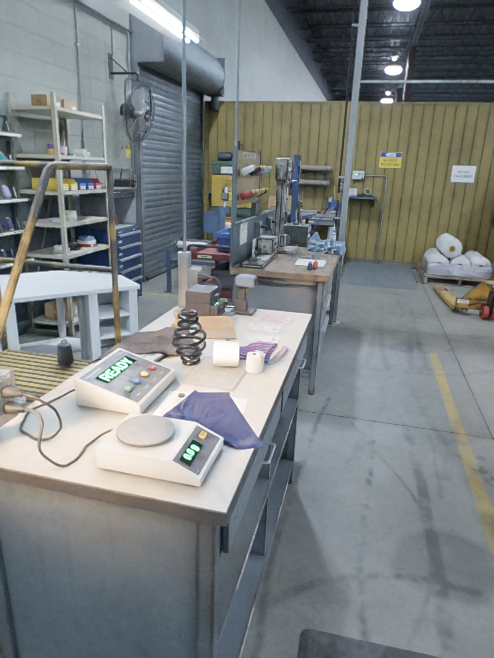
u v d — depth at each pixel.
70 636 1.213
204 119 8.436
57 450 1.123
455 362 4.271
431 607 1.831
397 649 1.659
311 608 1.809
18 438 1.166
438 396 3.598
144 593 1.103
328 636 1.695
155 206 6.973
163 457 1.015
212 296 2.083
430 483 2.574
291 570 1.978
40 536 1.130
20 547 1.158
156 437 1.062
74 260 5.214
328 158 8.317
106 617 1.159
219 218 5.801
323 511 2.331
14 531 1.147
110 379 1.346
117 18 5.550
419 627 1.747
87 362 2.028
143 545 1.059
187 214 8.211
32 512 1.113
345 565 2.014
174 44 6.117
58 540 1.119
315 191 8.532
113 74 5.535
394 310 5.840
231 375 1.560
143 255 6.684
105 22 5.324
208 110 8.562
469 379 3.922
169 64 6.229
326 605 1.824
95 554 1.104
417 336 4.926
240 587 1.707
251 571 1.777
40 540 1.134
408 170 8.069
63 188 4.224
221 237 4.409
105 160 4.771
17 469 1.048
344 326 5.158
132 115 5.569
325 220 7.986
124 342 1.806
